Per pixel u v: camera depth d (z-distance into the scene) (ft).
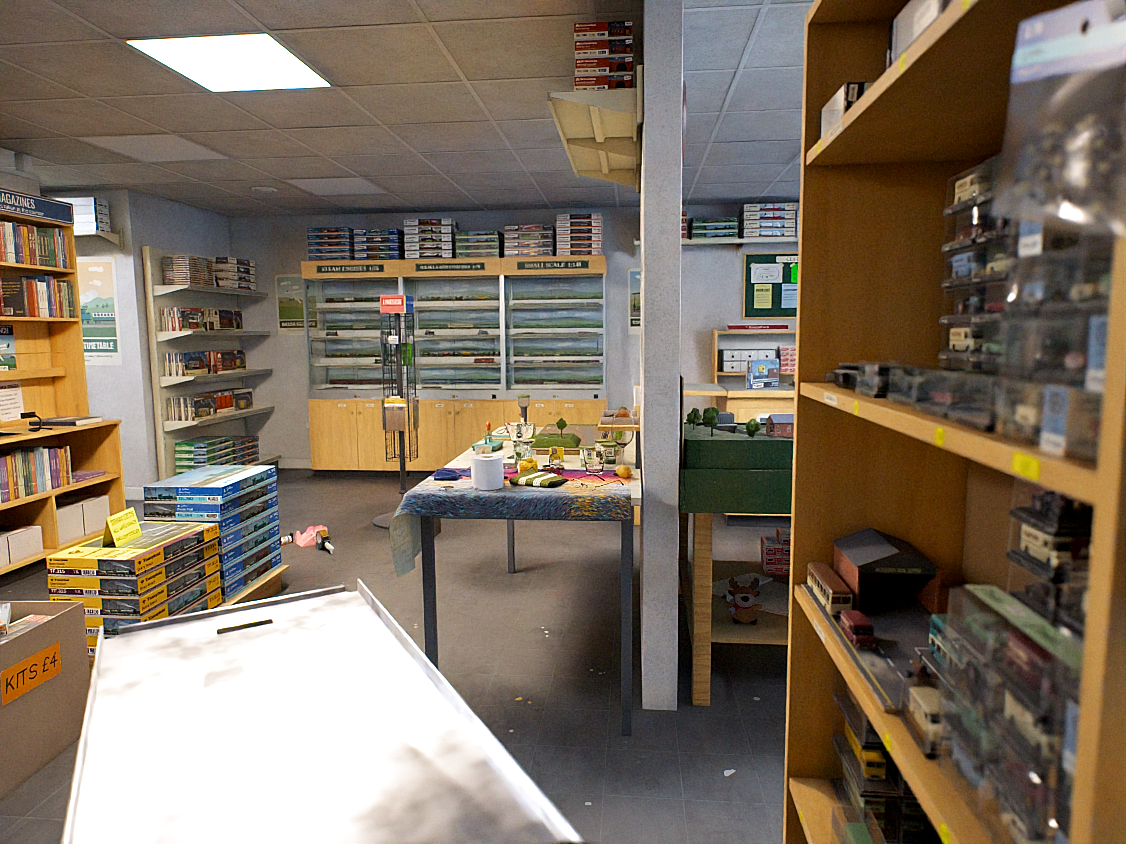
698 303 20.929
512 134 13.114
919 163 3.637
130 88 10.489
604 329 19.895
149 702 2.529
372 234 20.508
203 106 11.348
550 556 13.547
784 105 11.569
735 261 20.694
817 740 4.029
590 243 19.887
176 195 18.530
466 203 20.064
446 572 12.695
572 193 18.745
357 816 1.921
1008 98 2.635
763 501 7.592
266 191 17.733
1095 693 1.346
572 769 6.945
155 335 18.288
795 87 10.707
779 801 6.445
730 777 6.798
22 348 13.969
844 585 3.482
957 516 3.815
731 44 9.080
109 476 14.533
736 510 7.631
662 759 7.094
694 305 20.946
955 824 2.022
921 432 2.198
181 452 18.811
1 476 12.252
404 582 12.205
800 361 3.805
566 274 19.952
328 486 19.958
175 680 2.688
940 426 2.062
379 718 2.409
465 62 9.607
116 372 18.207
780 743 7.350
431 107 11.494
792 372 20.091
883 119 2.884
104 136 12.968
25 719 6.832
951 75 2.390
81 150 13.960
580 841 1.179
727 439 7.657
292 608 3.384
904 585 3.824
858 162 3.623
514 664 9.153
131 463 18.449
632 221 20.850
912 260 3.693
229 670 2.764
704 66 9.828
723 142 13.776
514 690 8.488
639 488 7.494
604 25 7.471
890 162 3.630
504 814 1.924
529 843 1.814
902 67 2.356
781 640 8.323
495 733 7.581
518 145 13.889
